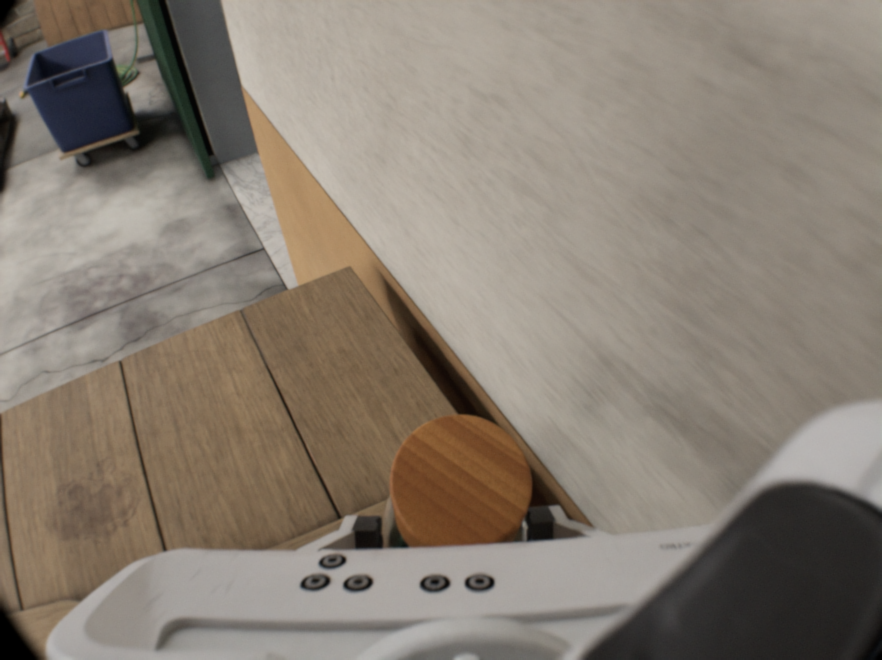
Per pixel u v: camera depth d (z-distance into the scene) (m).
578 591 0.115
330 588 0.120
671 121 0.185
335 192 0.649
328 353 0.498
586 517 0.393
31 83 1.935
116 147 2.394
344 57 0.437
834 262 0.151
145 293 1.693
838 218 0.145
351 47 0.415
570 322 0.302
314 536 0.364
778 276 0.172
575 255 0.271
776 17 0.134
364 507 0.393
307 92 0.578
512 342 0.381
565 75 0.222
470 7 0.258
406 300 0.566
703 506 0.260
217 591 0.117
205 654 0.079
